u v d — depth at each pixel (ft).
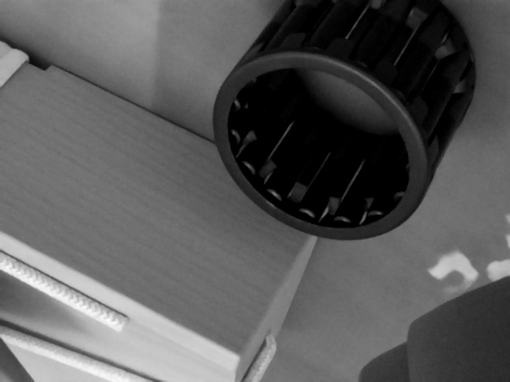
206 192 0.643
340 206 0.568
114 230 0.613
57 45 0.681
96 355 0.649
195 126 0.671
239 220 0.634
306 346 0.751
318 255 0.693
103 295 0.591
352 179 0.586
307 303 0.724
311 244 0.657
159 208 0.629
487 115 0.575
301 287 0.717
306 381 0.774
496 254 0.629
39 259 0.597
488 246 0.628
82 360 0.647
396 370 0.182
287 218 0.571
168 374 0.629
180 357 0.608
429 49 0.523
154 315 0.583
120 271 0.596
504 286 0.186
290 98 0.602
